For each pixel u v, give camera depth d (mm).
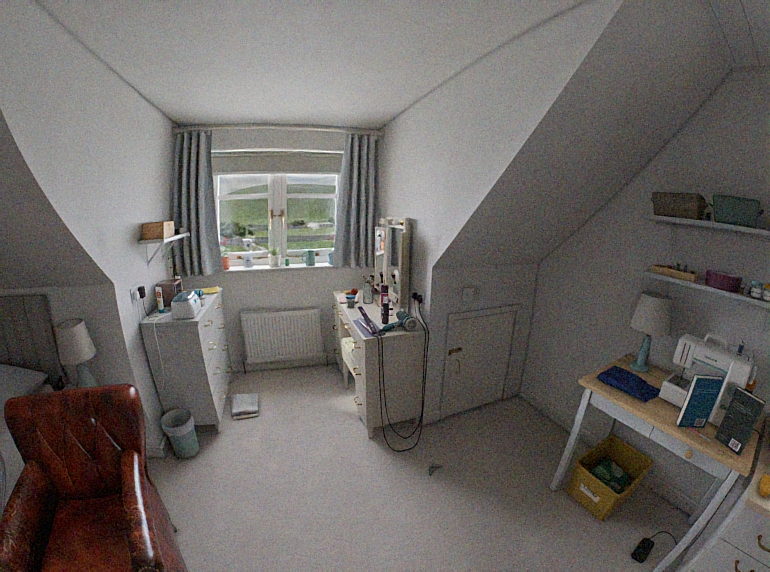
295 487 1371
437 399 2031
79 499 500
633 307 1434
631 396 1028
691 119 964
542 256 2079
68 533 310
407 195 2102
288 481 1406
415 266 2032
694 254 1068
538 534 1060
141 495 559
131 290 1296
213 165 2201
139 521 455
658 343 1268
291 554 950
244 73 1285
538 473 1483
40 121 436
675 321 1175
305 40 1051
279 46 1072
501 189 1273
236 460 1481
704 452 602
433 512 1271
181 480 1198
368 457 1676
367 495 1376
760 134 616
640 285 1390
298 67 1310
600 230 1639
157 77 1067
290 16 855
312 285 2685
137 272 1392
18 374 629
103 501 537
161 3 557
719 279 830
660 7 500
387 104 1945
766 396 616
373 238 2610
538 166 1176
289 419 1970
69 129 624
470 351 2063
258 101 1729
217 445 1566
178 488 1135
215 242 2188
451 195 1560
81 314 1032
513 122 1076
